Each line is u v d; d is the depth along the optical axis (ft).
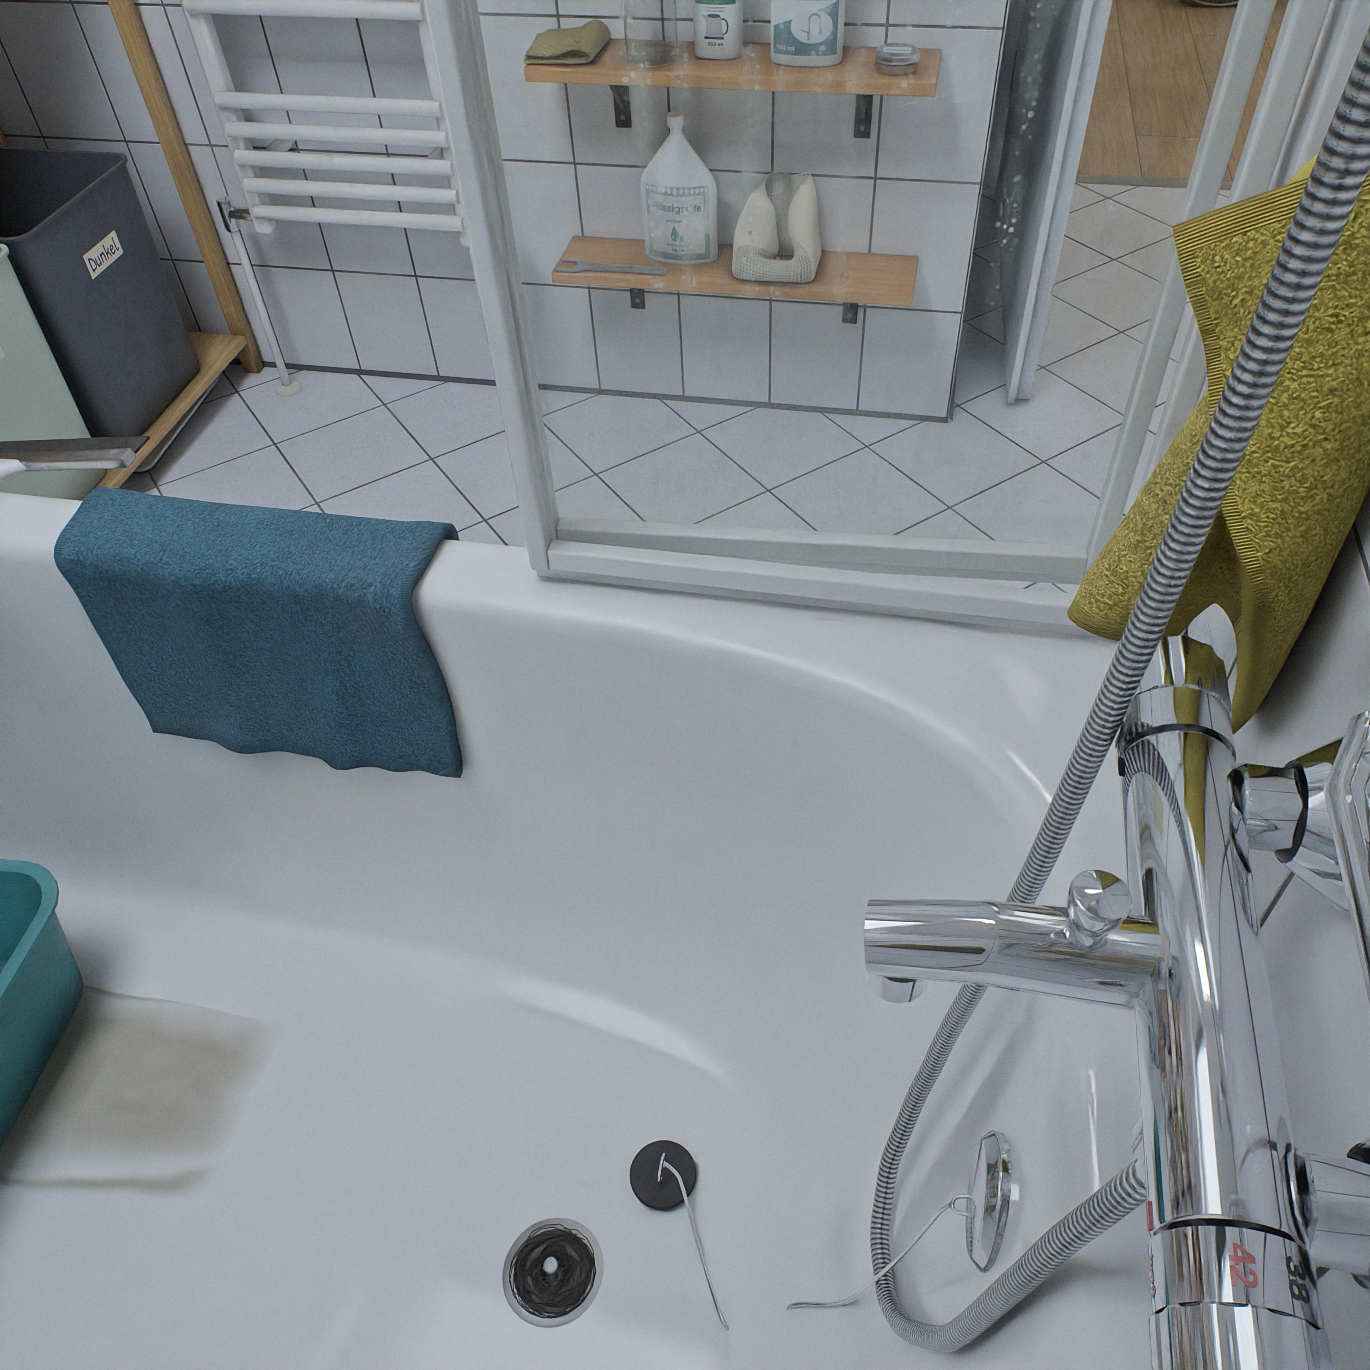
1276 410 1.407
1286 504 1.443
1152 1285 1.064
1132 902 1.335
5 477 2.978
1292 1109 1.517
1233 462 1.154
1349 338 1.339
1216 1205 1.050
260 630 2.815
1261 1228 1.036
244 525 2.784
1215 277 1.403
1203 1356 0.975
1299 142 1.674
